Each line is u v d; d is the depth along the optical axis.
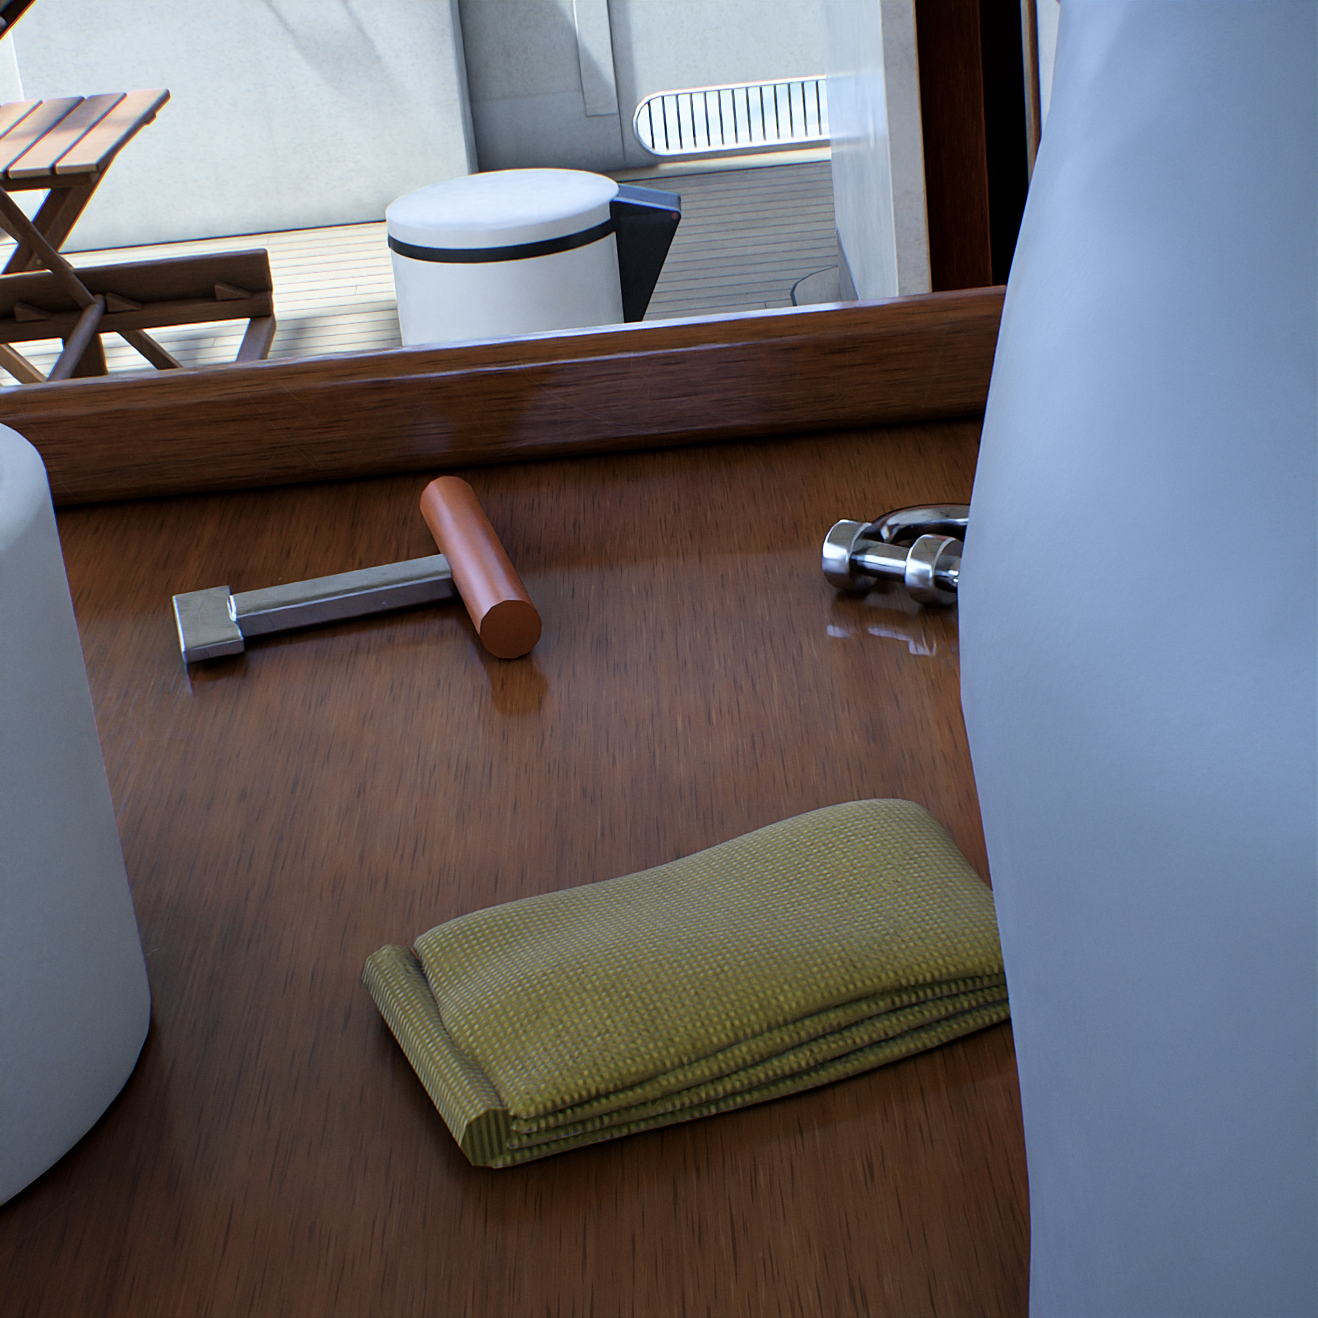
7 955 0.432
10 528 0.431
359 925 0.516
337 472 0.744
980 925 0.465
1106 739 0.270
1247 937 0.258
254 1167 0.444
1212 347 0.270
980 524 0.304
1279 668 0.254
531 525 0.703
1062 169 0.309
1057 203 0.307
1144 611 0.267
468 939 0.476
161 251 4.591
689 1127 0.442
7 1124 0.437
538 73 4.736
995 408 0.307
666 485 0.720
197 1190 0.440
